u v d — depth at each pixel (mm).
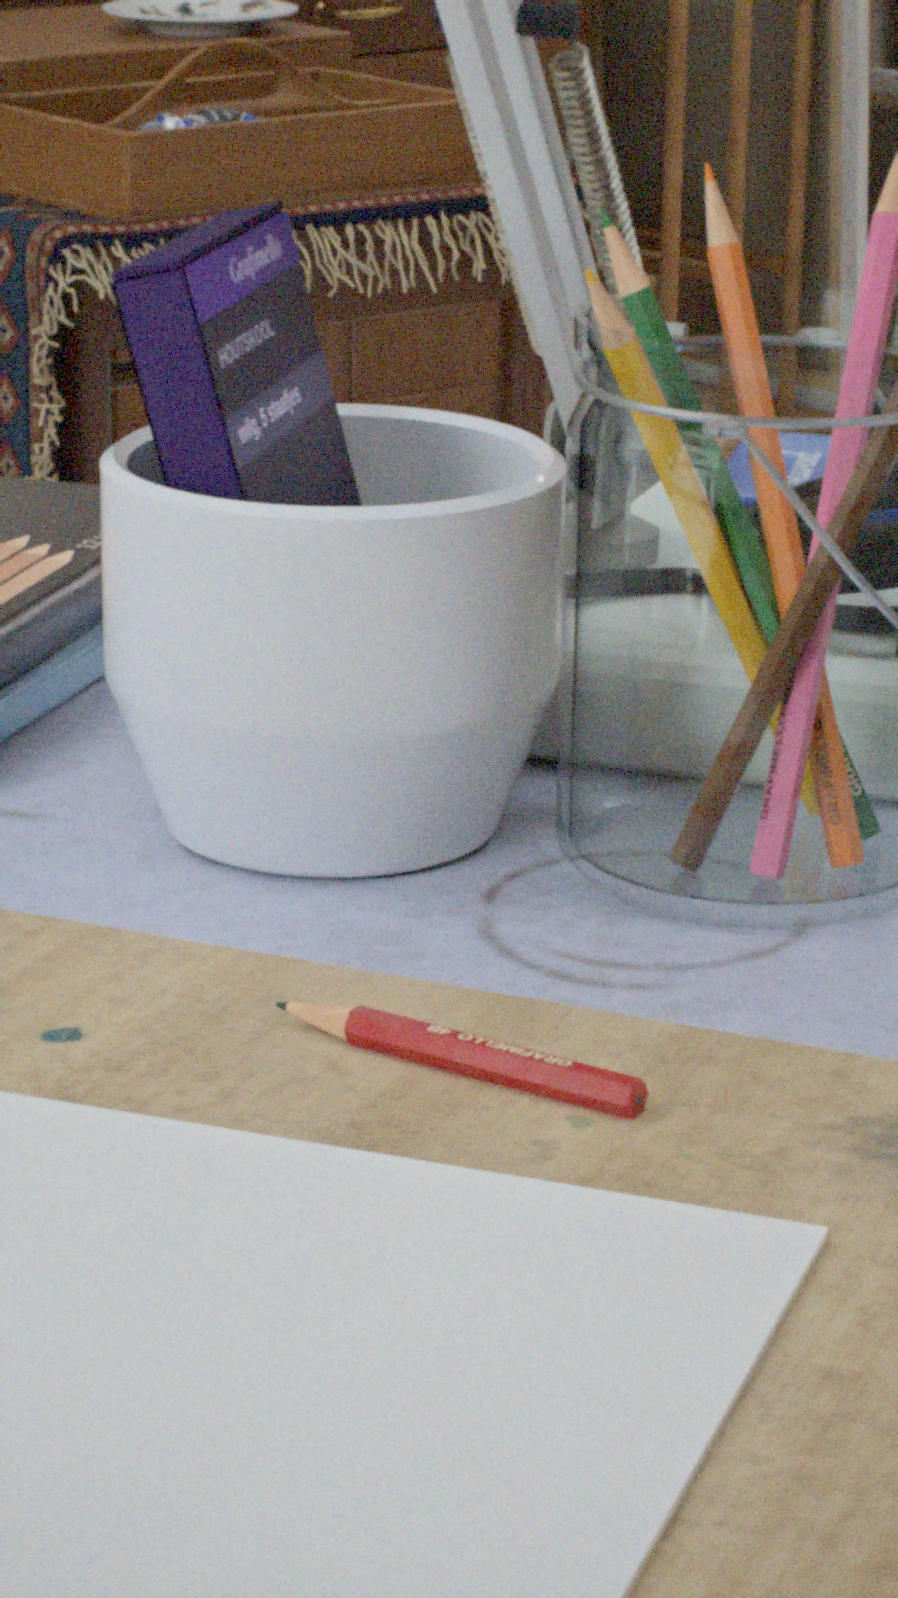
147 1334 563
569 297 892
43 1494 515
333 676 768
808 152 4318
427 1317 570
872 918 784
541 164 850
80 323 2523
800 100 4237
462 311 4010
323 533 757
